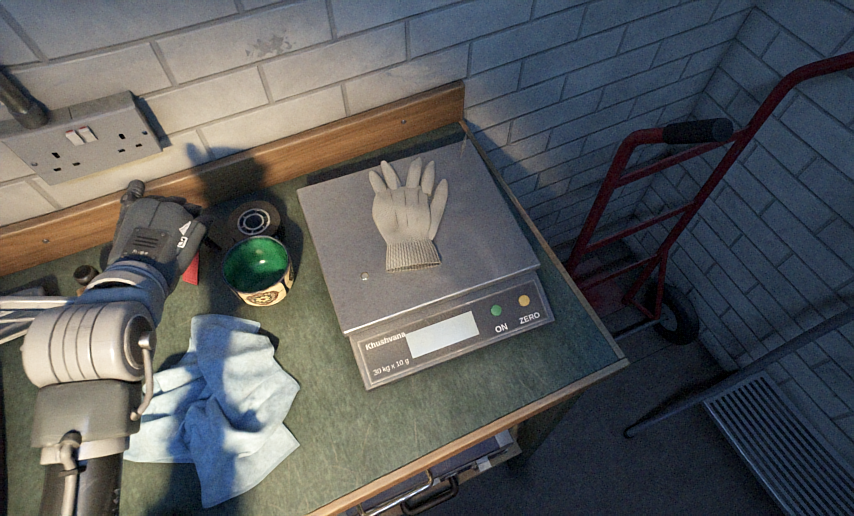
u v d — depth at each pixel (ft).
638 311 5.890
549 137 4.011
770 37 3.798
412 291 2.487
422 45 2.806
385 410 2.414
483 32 2.917
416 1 2.581
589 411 5.346
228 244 2.857
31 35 2.024
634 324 5.813
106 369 1.415
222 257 2.817
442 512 4.893
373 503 3.818
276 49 2.459
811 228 4.043
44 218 2.624
